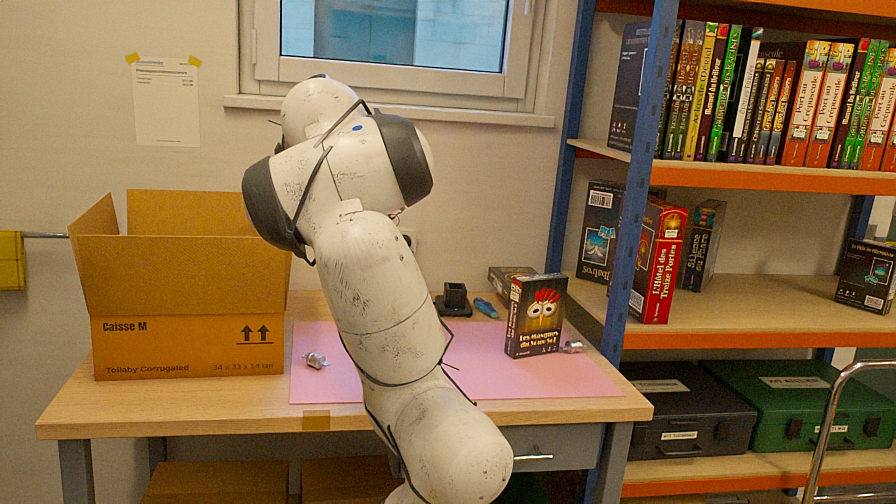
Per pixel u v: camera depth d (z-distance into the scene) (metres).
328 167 0.695
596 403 1.272
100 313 1.167
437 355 0.732
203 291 1.188
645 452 1.686
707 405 1.738
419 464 0.744
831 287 1.943
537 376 1.362
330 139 0.715
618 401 1.287
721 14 1.757
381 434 0.828
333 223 0.683
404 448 0.772
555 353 1.484
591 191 1.760
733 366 2.002
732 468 1.691
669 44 1.312
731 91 1.424
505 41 1.781
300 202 0.690
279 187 0.698
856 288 1.753
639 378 1.868
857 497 1.676
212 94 1.602
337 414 1.158
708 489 1.664
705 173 1.409
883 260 1.694
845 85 1.450
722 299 1.747
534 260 1.890
